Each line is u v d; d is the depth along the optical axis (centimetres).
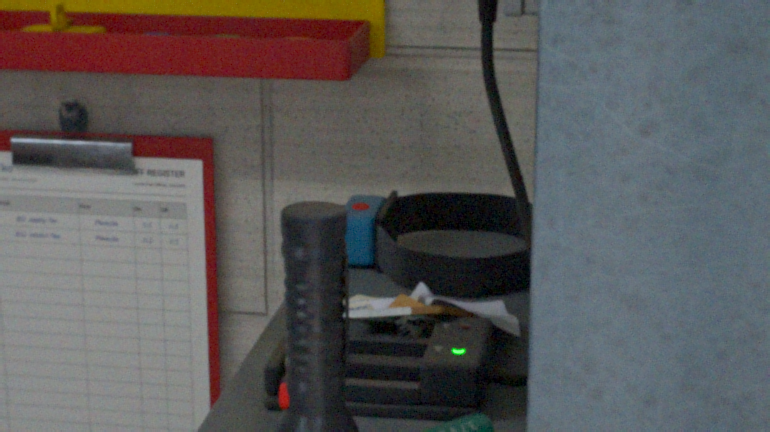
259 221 133.8
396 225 104.4
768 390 45.1
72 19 127.0
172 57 120.8
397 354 84.4
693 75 43.0
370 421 78.7
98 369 138.2
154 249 134.4
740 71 42.8
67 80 133.0
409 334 86.8
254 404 80.7
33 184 134.4
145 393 138.1
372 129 130.1
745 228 43.9
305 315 67.4
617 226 44.5
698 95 43.1
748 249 44.1
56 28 124.5
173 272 134.7
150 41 120.7
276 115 131.0
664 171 43.8
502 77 127.3
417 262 95.5
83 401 139.3
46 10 130.8
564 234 44.8
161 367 137.2
